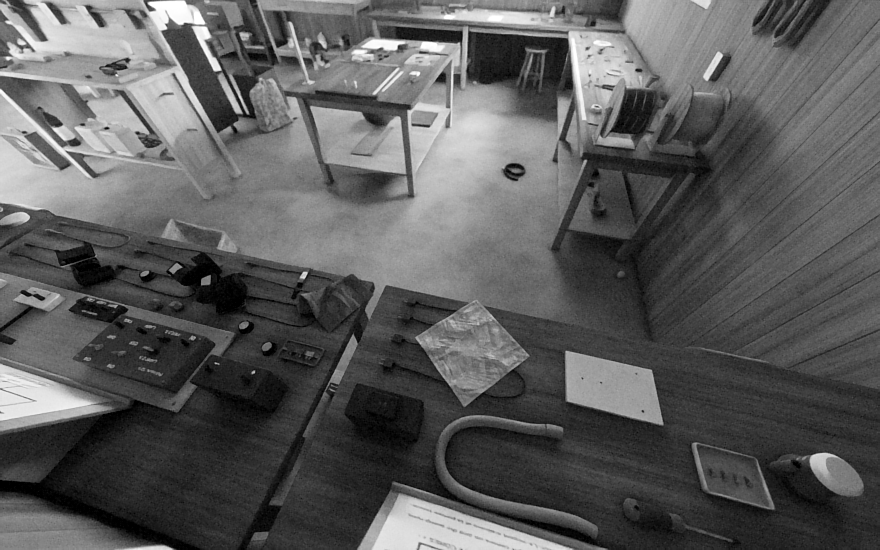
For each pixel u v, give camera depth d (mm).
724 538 534
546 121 3681
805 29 1155
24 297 831
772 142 1203
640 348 782
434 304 866
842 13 1026
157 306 837
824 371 875
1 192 2656
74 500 623
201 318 830
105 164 2968
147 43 2104
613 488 588
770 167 1189
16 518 462
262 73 3625
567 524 537
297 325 818
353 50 2814
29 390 632
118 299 870
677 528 534
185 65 2726
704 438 646
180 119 2277
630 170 1682
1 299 852
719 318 1295
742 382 726
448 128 3538
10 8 2084
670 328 1610
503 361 751
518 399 696
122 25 2008
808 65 1113
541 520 542
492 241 2297
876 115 871
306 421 677
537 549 496
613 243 2293
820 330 906
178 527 546
